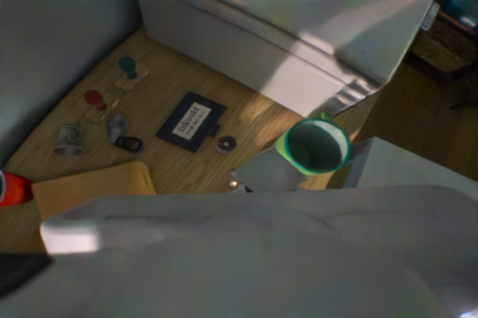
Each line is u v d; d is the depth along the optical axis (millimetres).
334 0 301
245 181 179
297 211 93
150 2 355
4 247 370
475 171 1444
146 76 457
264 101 475
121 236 91
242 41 351
